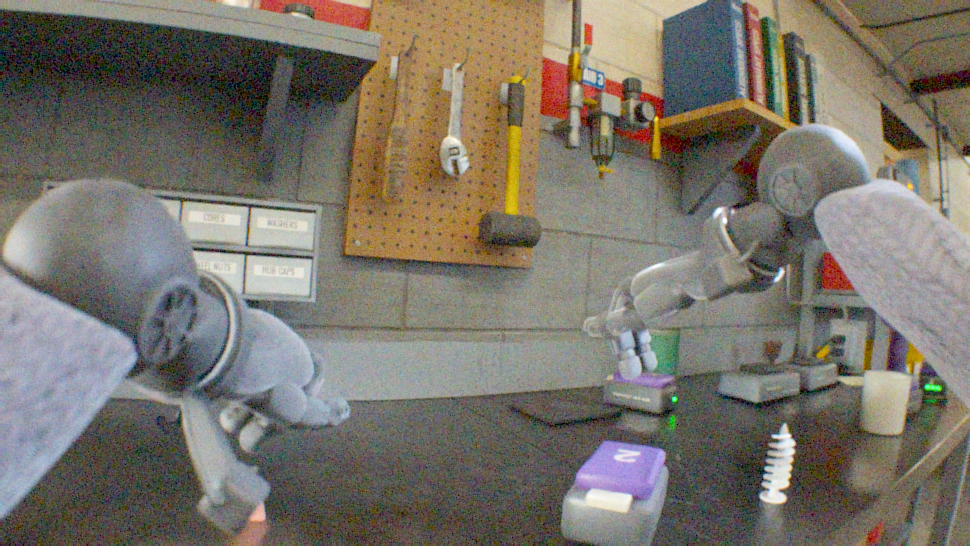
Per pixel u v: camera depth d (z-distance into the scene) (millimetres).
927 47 1916
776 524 398
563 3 1037
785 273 1471
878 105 1985
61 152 594
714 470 548
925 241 205
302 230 641
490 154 923
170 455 462
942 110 2577
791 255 289
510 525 412
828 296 1402
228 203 614
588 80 1062
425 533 387
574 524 381
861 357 1217
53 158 588
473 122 906
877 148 1946
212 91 707
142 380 169
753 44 1006
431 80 865
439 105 873
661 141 1178
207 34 535
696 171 1168
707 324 1267
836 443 622
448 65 880
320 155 796
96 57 569
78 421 111
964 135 2887
